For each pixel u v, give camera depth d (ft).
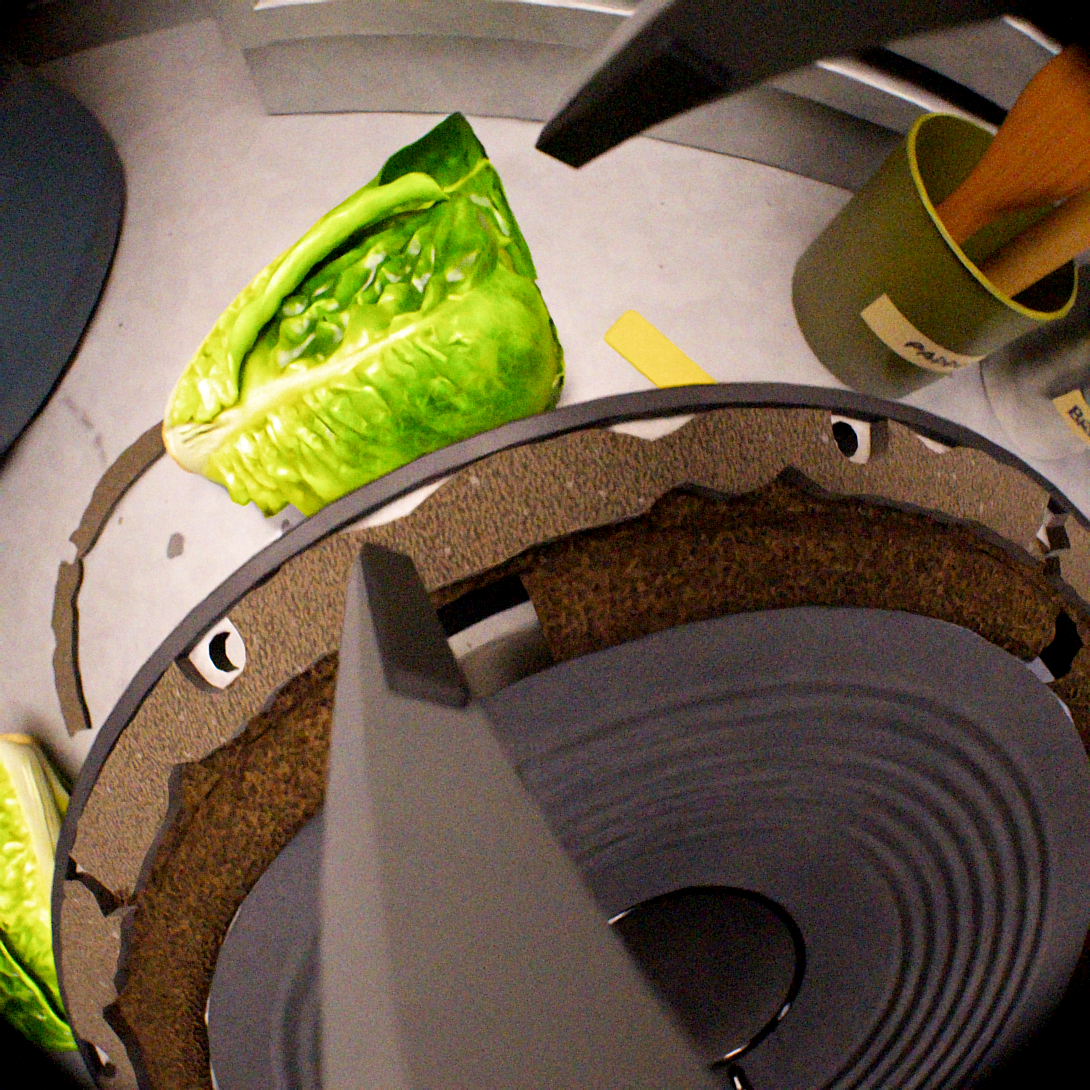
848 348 0.763
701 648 0.363
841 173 0.846
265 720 0.325
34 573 0.735
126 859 0.289
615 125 0.180
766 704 0.394
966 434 0.361
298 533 0.328
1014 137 0.392
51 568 0.739
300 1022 0.343
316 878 0.340
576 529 0.333
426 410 0.548
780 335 0.841
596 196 0.848
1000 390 0.819
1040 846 0.387
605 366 0.818
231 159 0.824
